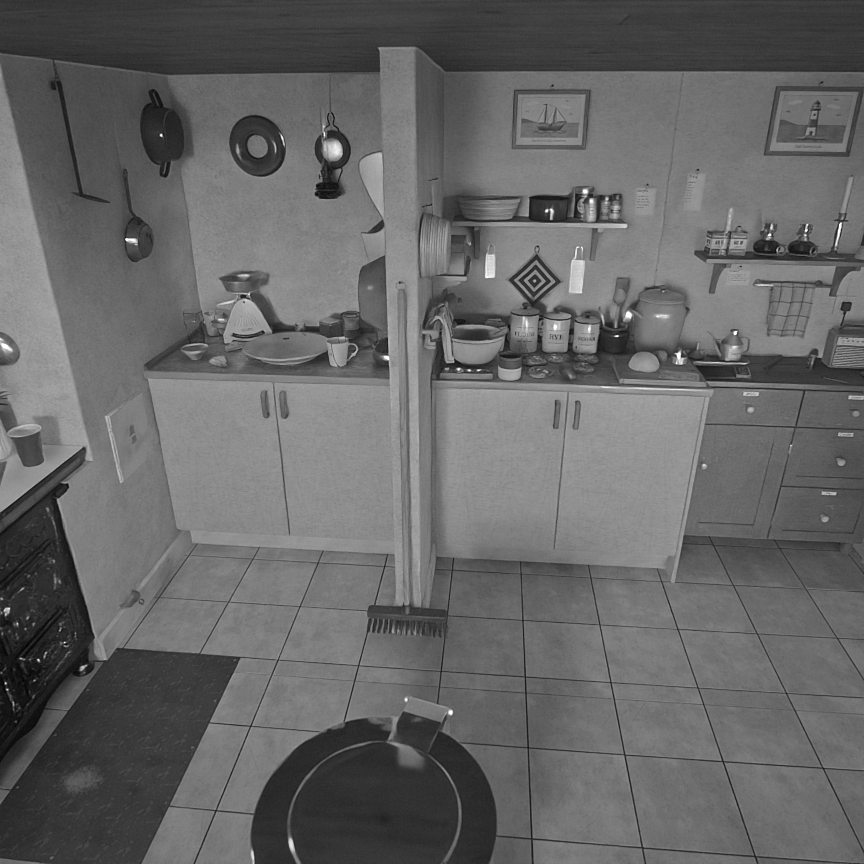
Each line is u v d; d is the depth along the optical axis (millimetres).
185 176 2920
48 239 2063
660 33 1482
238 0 1077
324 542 3072
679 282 2919
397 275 2022
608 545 2823
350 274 3038
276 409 2708
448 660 2463
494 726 2193
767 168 2695
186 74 2730
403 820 1234
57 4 1091
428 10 1182
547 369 2613
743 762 2065
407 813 1247
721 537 3187
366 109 2741
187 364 2727
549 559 2998
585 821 1891
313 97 2740
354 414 2673
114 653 2487
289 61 2184
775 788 1980
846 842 1826
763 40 1588
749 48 1762
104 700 2284
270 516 2919
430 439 2666
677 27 1381
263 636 2577
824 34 1465
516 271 2953
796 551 3081
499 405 2600
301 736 2156
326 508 2874
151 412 2743
